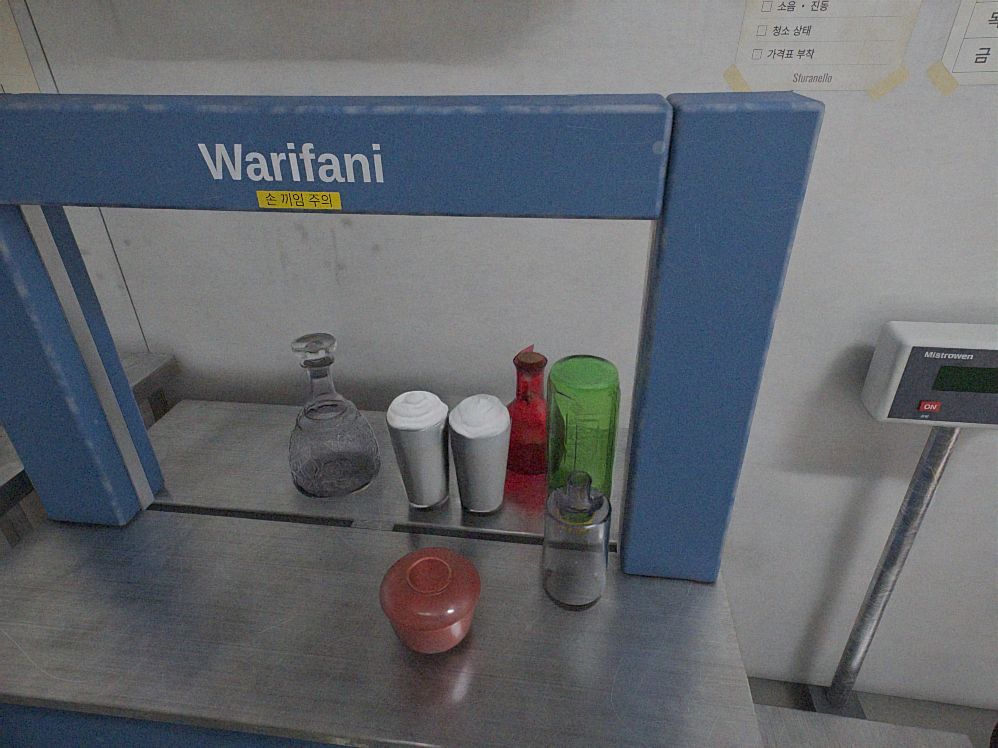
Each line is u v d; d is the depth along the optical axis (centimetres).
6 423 80.9
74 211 111.0
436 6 86.7
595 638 70.6
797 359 104.6
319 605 75.4
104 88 99.4
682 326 60.6
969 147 85.9
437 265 105.7
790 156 51.8
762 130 51.1
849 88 84.3
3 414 80.2
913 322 94.0
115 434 84.7
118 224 111.0
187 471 99.1
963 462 109.6
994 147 85.5
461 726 62.1
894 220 91.7
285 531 86.6
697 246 56.5
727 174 53.2
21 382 77.0
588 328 107.4
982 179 87.6
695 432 66.4
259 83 95.3
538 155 54.6
